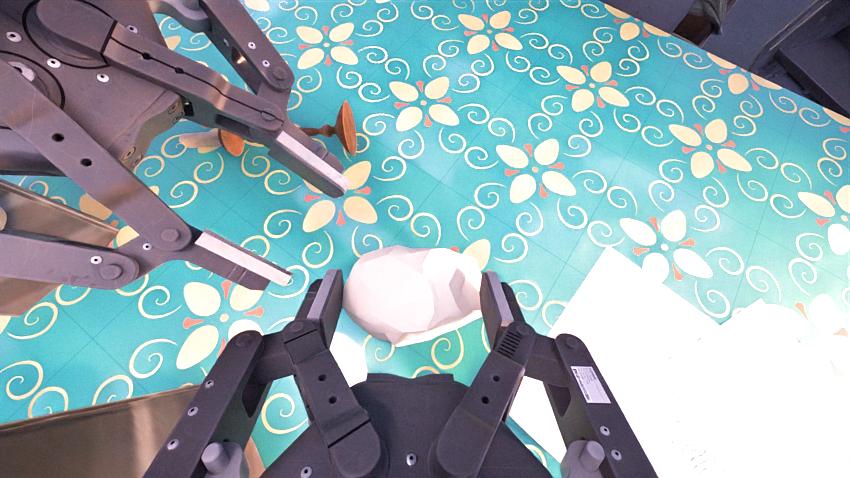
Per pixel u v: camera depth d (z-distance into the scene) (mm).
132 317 298
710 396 292
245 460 93
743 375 301
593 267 334
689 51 458
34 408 269
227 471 87
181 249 116
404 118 393
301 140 141
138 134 108
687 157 391
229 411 97
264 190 350
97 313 298
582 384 107
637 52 452
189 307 303
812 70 948
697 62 450
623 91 425
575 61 441
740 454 277
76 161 94
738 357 307
